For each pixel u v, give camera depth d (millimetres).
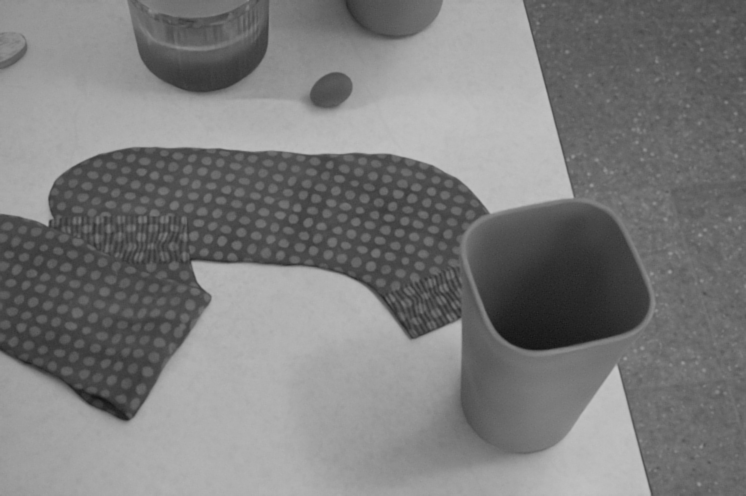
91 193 597
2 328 561
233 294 574
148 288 567
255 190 599
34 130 617
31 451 535
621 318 485
